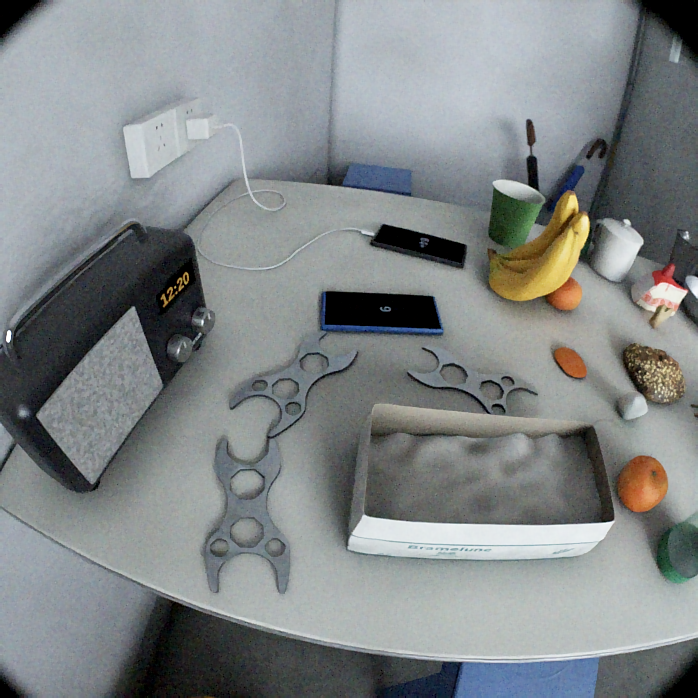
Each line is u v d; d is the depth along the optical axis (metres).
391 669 0.796
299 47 1.010
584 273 0.668
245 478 0.374
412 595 0.303
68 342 0.274
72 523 0.317
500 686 0.437
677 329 0.581
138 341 0.347
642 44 0.951
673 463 0.388
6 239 0.318
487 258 0.665
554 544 0.290
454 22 1.183
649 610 0.267
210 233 0.678
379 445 0.381
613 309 0.598
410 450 0.376
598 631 0.263
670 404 0.456
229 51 0.652
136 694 0.646
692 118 0.754
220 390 0.445
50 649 0.396
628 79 1.110
